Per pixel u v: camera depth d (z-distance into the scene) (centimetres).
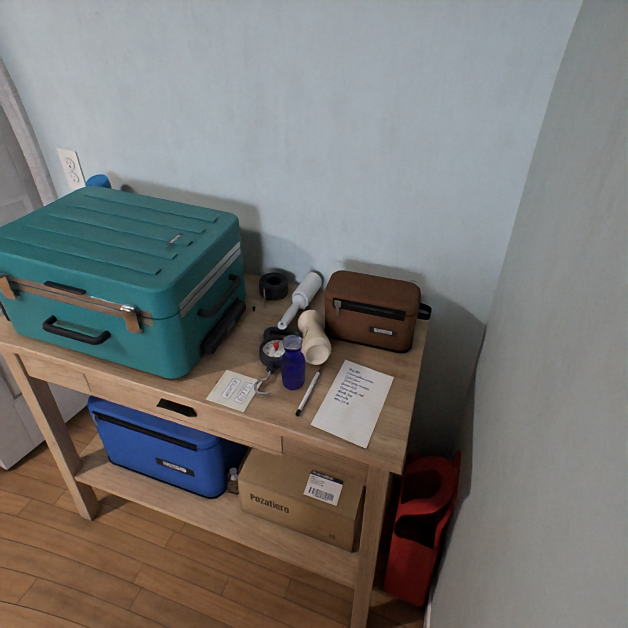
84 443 180.0
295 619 133.8
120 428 132.8
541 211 74.9
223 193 125.7
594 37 66.0
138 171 131.7
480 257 110.1
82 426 186.3
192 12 103.6
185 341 97.3
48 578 143.2
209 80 110.3
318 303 124.2
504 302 95.4
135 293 88.7
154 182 131.8
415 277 118.8
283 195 119.5
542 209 74.4
